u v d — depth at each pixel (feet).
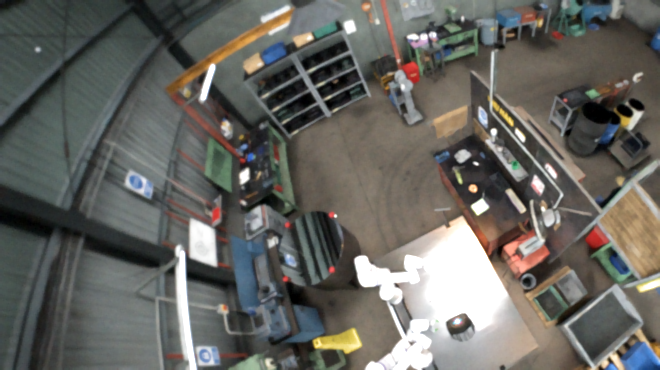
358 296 12.090
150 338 4.002
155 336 4.211
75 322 2.259
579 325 10.394
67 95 2.954
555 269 12.694
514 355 8.606
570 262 12.833
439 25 18.445
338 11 4.057
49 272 2.031
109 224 3.915
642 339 9.784
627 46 22.235
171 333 4.803
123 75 5.166
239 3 9.369
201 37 9.182
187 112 8.926
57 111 2.673
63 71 2.625
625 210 8.780
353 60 16.089
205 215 8.832
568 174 7.664
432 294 9.629
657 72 20.422
